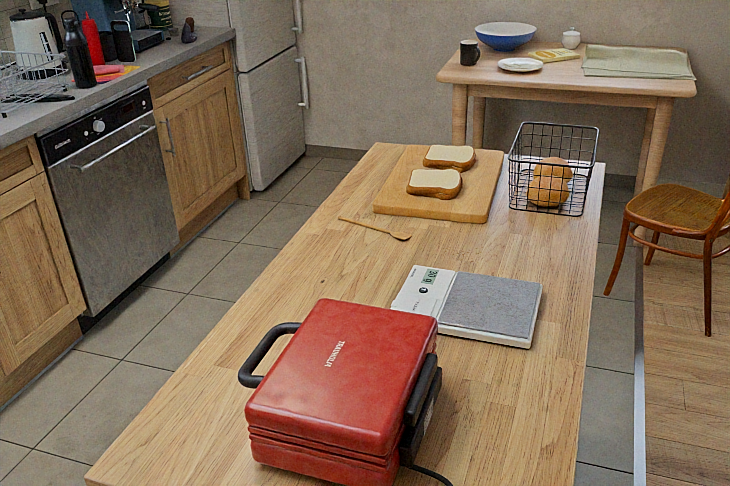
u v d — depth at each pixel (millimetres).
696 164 3379
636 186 3401
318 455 808
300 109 3911
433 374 891
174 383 1013
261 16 3329
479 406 946
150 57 2733
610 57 2947
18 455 2093
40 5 2812
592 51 2965
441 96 3646
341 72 3771
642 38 3177
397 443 818
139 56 2755
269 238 3231
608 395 2222
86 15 2550
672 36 3131
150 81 2683
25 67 2316
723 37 3064
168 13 3147
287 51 3655
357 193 1558
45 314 2327
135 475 863
